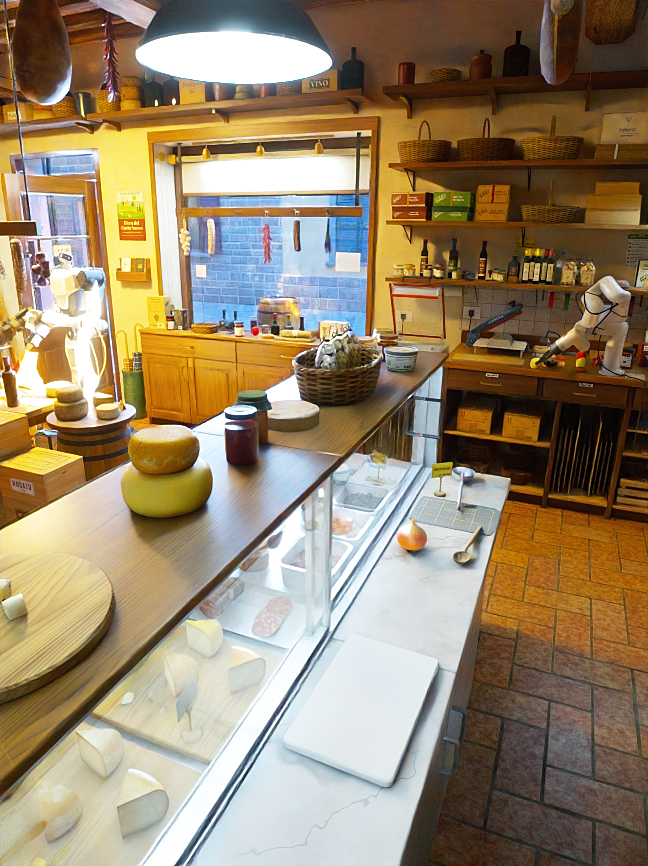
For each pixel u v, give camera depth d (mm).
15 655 535
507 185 3593
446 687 1069
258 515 840
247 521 822
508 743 1996
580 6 2005
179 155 4726
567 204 3711
